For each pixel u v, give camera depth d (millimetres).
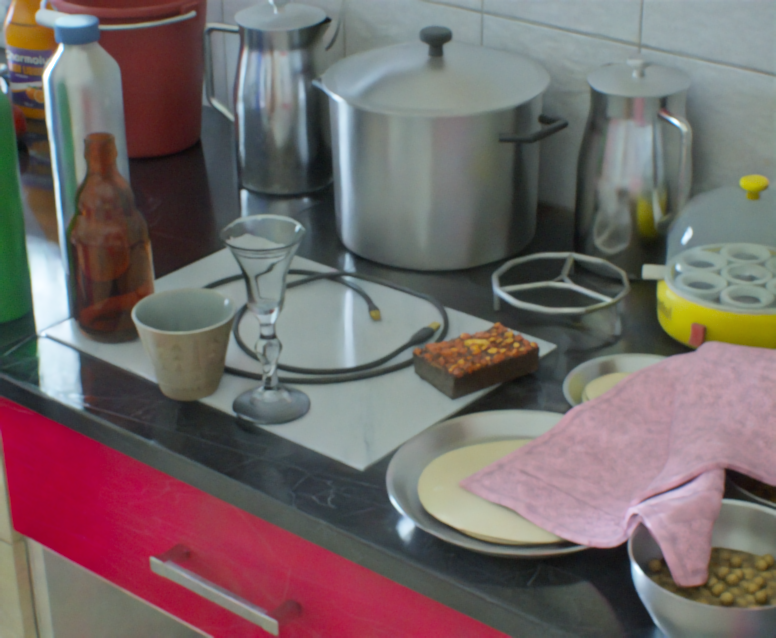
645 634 1192
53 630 1735
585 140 1691
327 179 1939
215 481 1395
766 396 1335
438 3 1891
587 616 1211
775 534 1223
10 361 1573
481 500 1334
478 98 1672
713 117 1714
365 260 1762
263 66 1866
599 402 1453
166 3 2096
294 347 1582
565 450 1391
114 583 1588
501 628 1233
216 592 1428
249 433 1449
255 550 1427
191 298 1518
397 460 1378
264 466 1400
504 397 1498
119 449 1469
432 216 1705
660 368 1492
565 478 1353
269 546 1413
